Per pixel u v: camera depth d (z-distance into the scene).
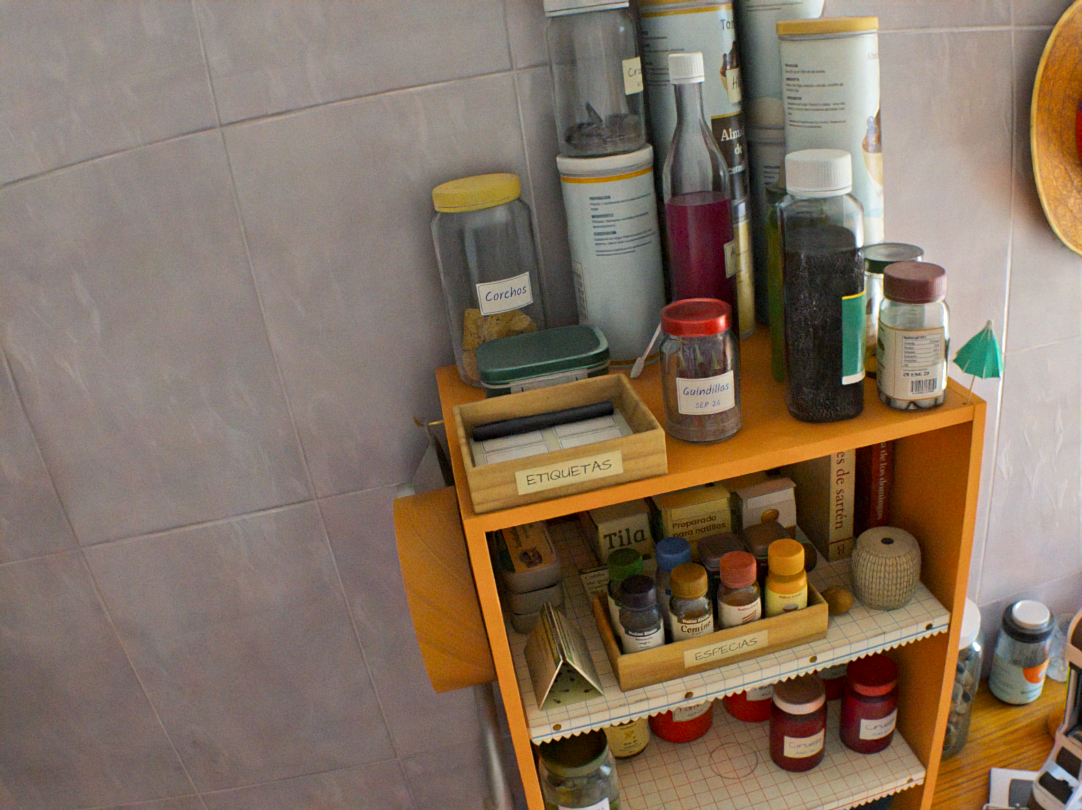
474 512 0.731
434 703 1.263
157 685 1.160
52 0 0.791
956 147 1.066
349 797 1.312
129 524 1.055
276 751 1.247
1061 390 1.265
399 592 1.173
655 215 0.923
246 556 1.106
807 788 1.012
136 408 0.997
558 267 1.033
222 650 1.157
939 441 0.861
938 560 0.906
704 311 0.761
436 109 0.931
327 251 0.971
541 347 0.884
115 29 0.822
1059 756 1.112
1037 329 1.208
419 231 0.983
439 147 0.949
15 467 0.992
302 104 0.900
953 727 1.348
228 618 1.138
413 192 0.964
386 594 1.170
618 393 0.859
